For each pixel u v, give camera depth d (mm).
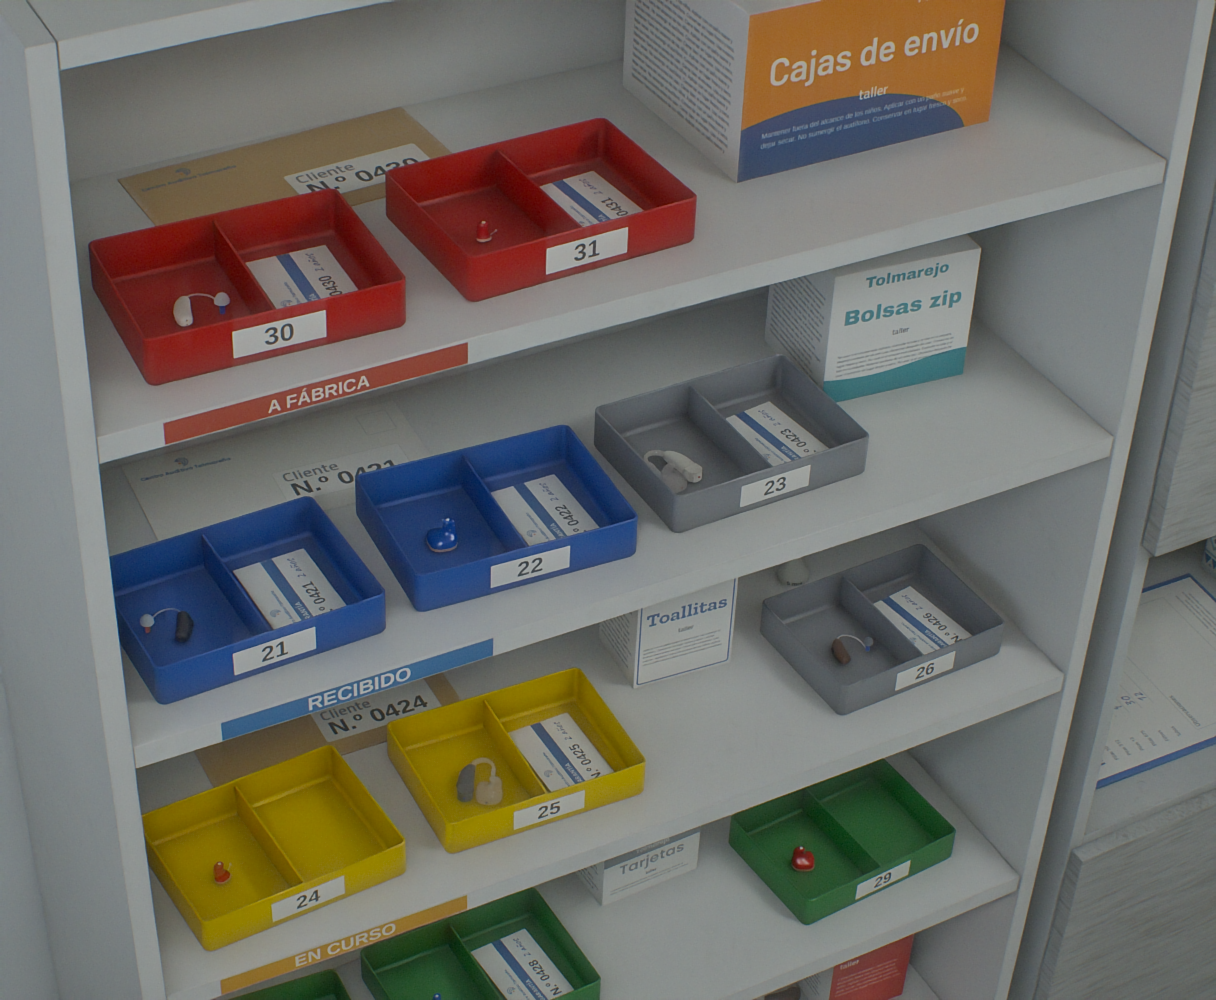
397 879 1786
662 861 2115
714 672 1988
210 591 1657
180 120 1632
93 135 1605
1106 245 1793
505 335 1489
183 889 1765
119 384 1424
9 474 1570
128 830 1569
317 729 1913
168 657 1600
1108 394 1842
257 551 1694
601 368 1897
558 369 1894
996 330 1959
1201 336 1797
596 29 1761
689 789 1876
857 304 1819
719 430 1805
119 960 1711
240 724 1566
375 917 1755
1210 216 1749
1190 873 2262
